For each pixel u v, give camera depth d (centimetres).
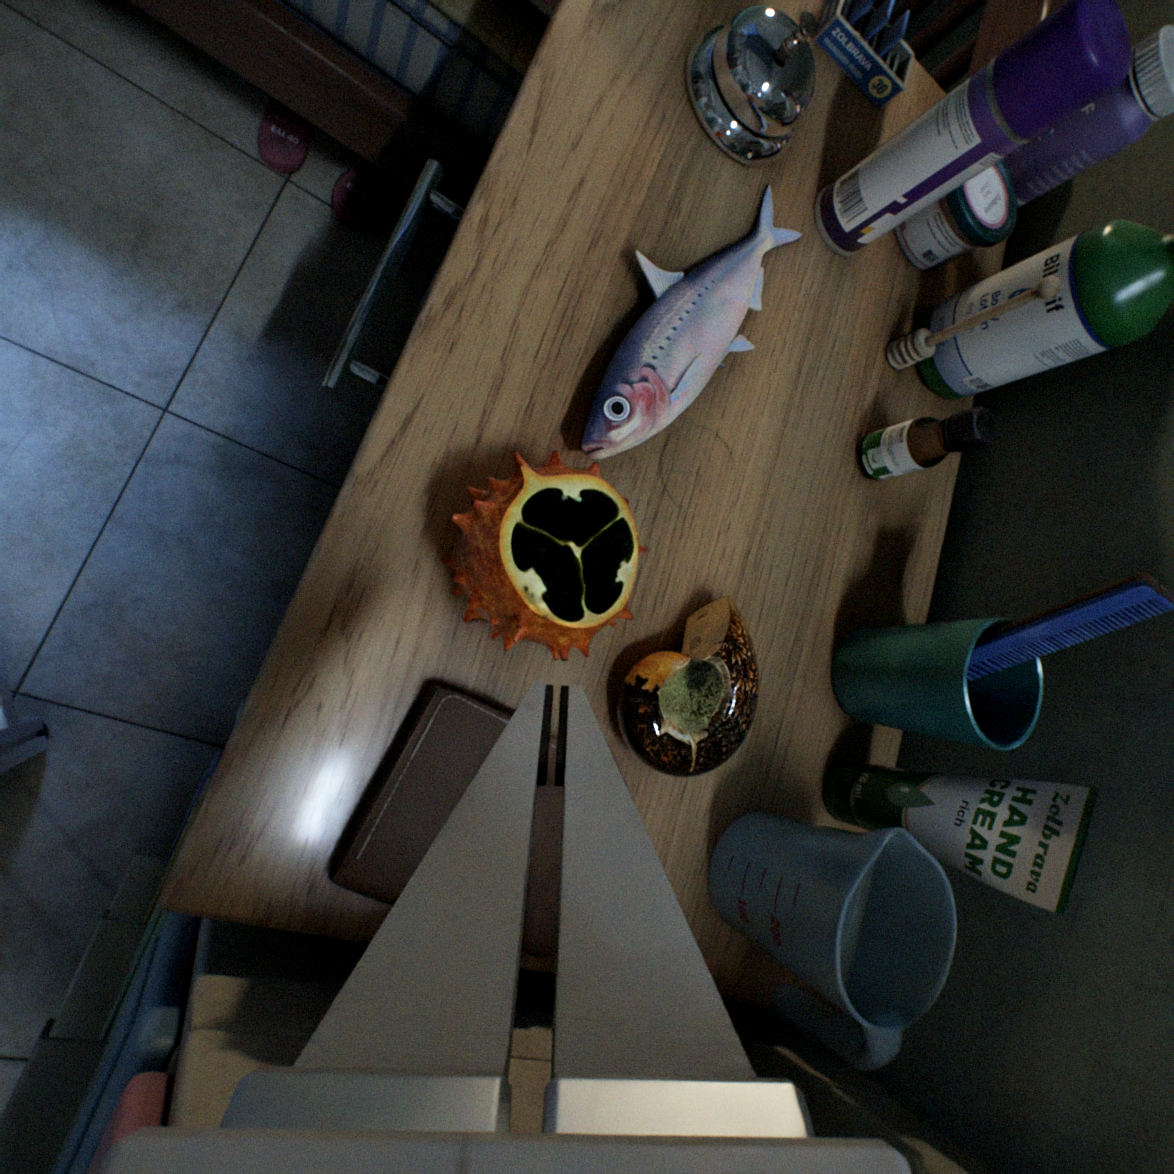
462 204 88.5
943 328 46.4
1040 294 38.9
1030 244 56.4
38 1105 37.2
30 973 80.5
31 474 83.3
